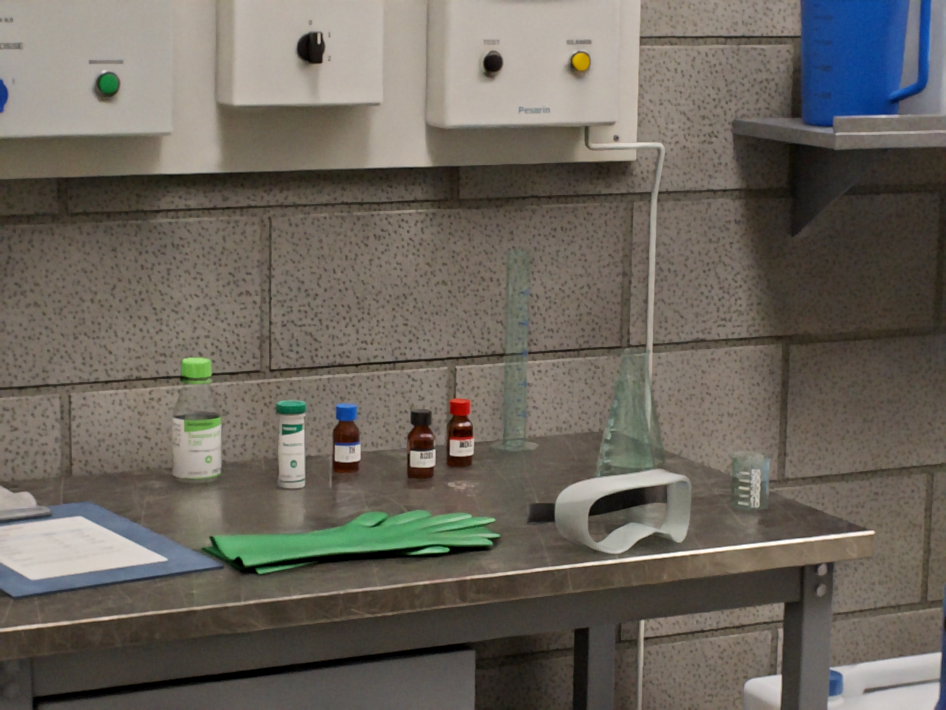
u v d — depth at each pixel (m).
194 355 2.860
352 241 2.926
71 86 2.662
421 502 2.700
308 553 2.419
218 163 2.817
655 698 3.232
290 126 2.849
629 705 3.216
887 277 3.288
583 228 3.065
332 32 2.789
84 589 2.321
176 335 2.846
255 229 2.868
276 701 2.355
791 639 2.641
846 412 3.294
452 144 2.947
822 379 3.268
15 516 2.571
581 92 2.946
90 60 2.667
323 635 2.369
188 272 2.839
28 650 2.199
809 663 2.631
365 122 2.891
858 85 2.997
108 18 2.668
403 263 2.961
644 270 3.115
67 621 2.214
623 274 3.102
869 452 3.323
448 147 2.945
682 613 2.553
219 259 2.854
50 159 2.727
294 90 2.780
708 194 3.139
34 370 2.776
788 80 3.165
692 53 3.094
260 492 2.734
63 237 2.765
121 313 2.811
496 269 3.020
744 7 3.117
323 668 2.373
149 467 2.858
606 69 2.956
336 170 2.902
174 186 2.814
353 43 2.802
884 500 3.348
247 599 2.296
